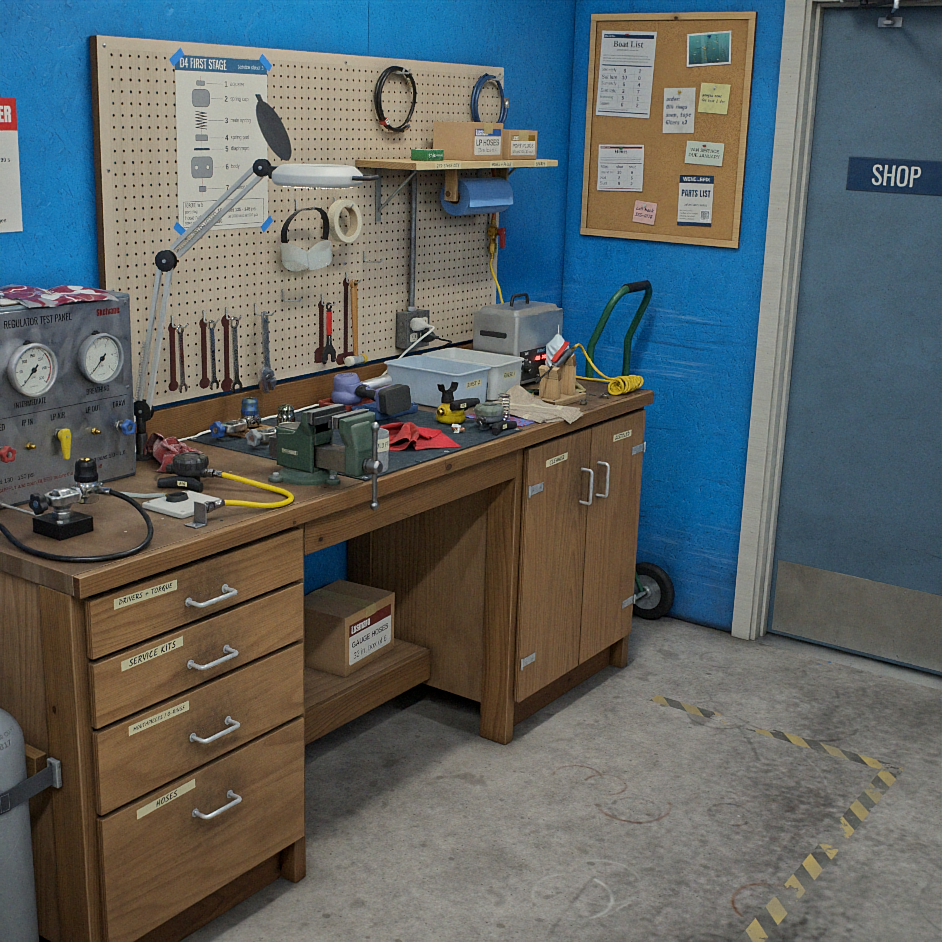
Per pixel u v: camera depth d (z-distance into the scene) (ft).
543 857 10.140
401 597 12.337
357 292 11.929
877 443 13.545
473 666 12.001
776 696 13.121
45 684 7.772
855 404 13.598
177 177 9.937
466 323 13.462
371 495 9.463
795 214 13.354
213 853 8.767
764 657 14.074
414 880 9.781
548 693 12.753
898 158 12.847
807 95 13.078
